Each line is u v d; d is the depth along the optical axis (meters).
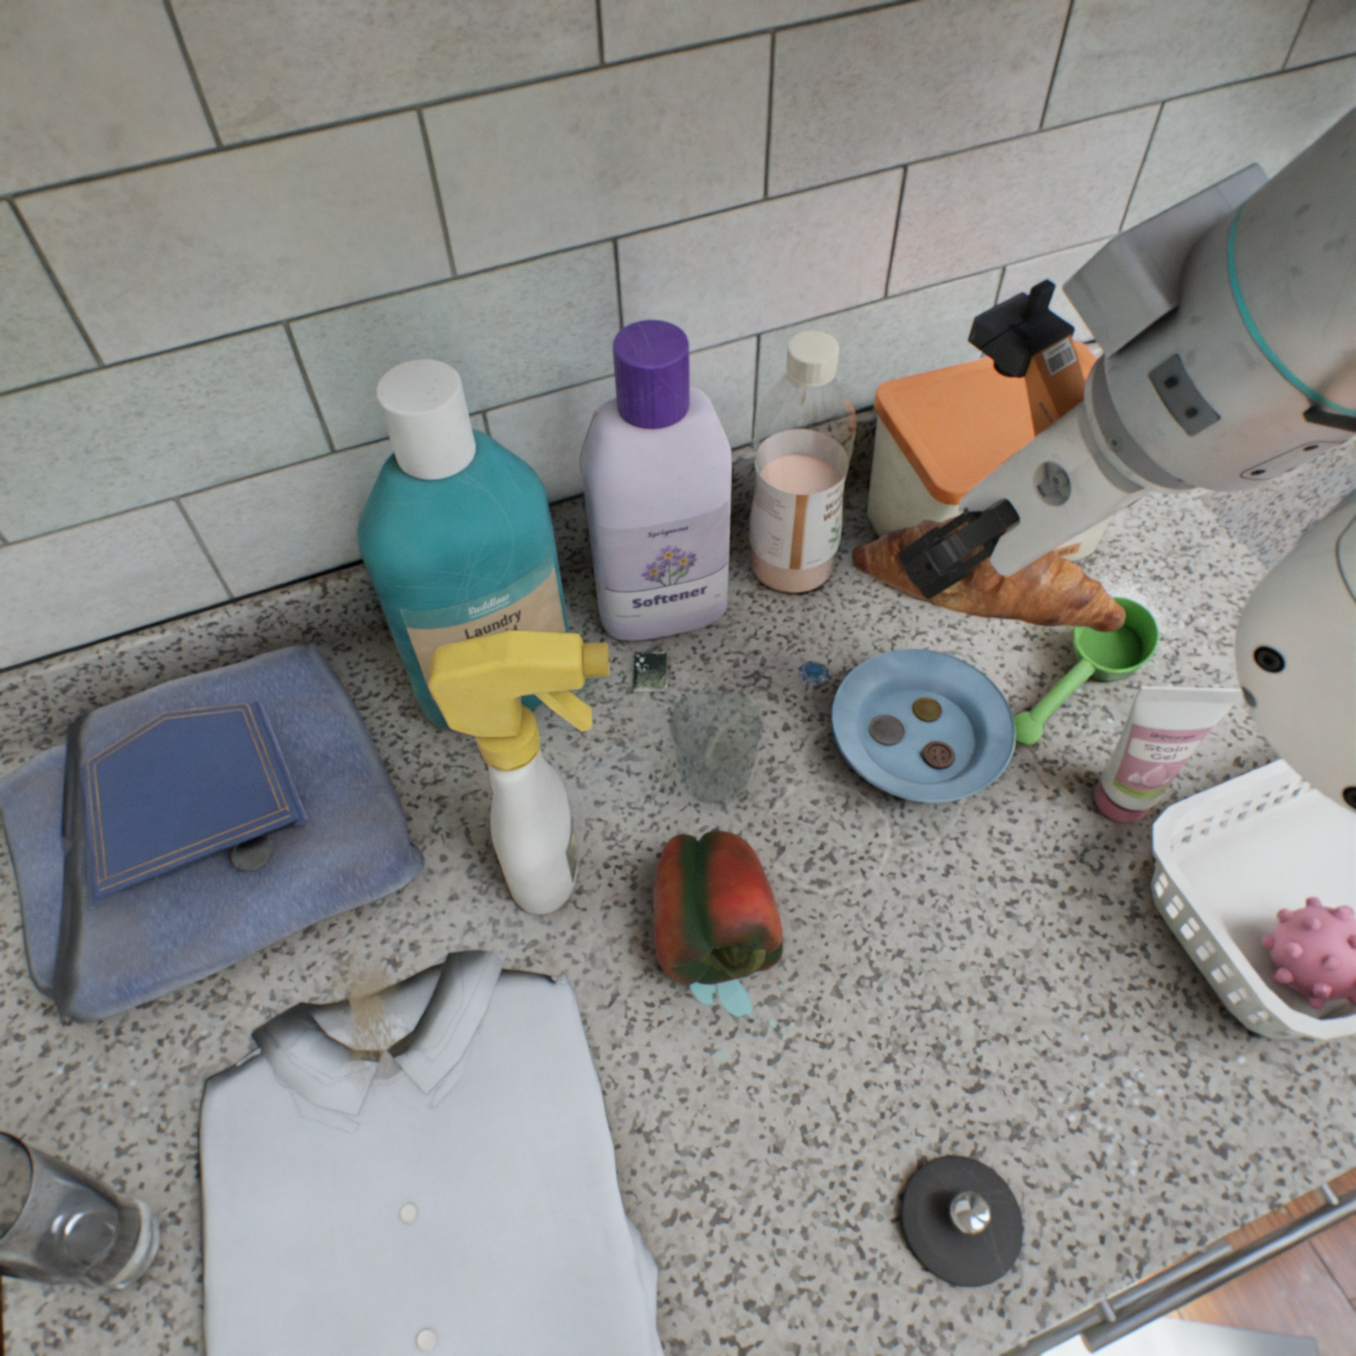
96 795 0.682
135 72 0.490
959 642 0.797
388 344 0.647
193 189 0.538
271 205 0.558
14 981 0.660
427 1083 0.611
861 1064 0.623
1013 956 0.658
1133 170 0.771
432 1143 0.592
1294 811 0.706
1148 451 0.442
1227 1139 0.596
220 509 0.691
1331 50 0.756
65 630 0.717
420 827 0.716
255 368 0.625
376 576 0.629
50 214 0.521
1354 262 0.340
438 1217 0.571
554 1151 0.588
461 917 0.679
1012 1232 0.563
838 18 0.600
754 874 0.621
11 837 0.701
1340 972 0.596
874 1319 0.549
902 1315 0.550
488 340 0.672
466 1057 0.620
